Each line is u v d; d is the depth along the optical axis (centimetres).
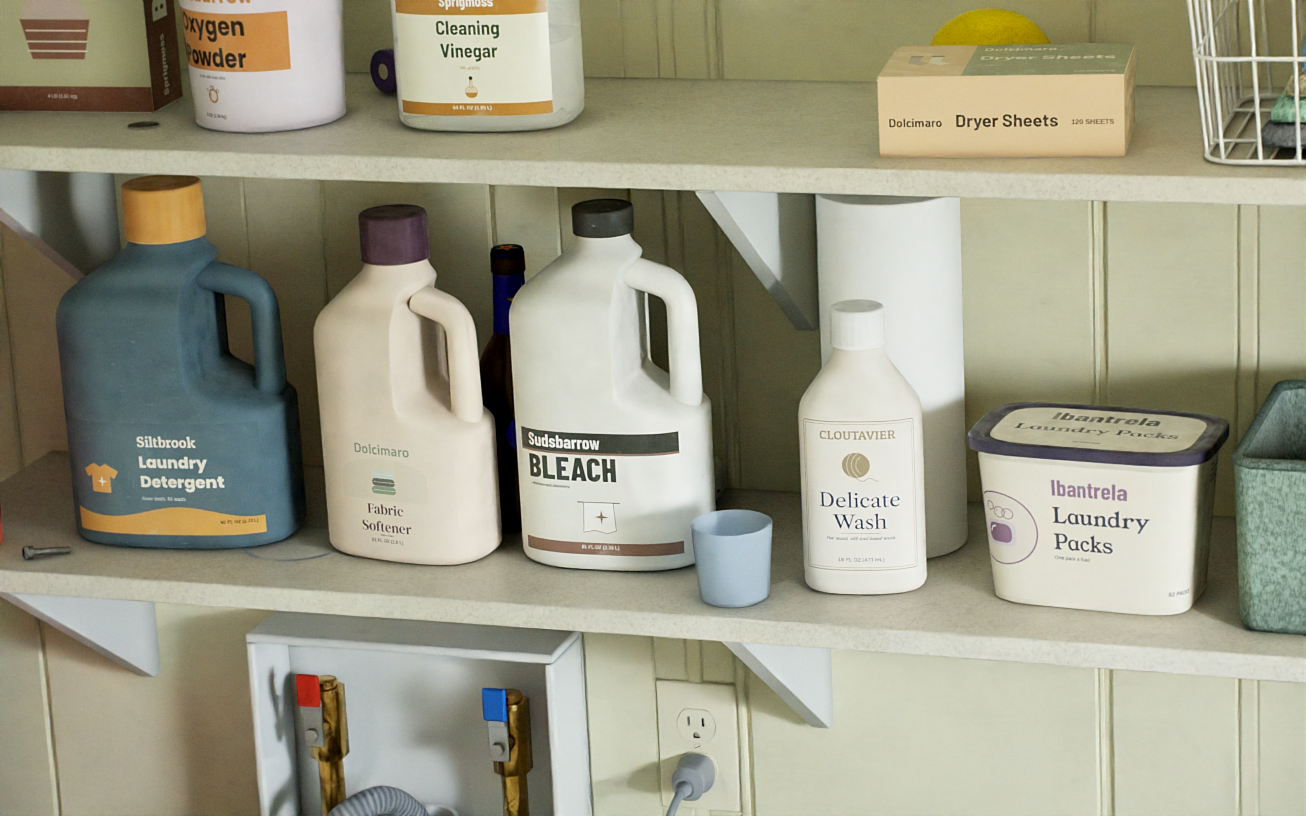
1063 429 253.2
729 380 281.3
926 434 261.9
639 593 260.3
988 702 282.1
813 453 255.2
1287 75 260.0
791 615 254.2
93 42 270.7
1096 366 271.1
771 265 263.8
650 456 261.7
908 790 286.6
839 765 287.9
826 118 257.8
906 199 257.9
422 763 300.2
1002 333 272.7
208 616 303.0
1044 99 240.6
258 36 259.6
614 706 293.0
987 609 253.5
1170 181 234.5
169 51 274.0
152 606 303.9
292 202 288.9
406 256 264.1
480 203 283.6
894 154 243.8
